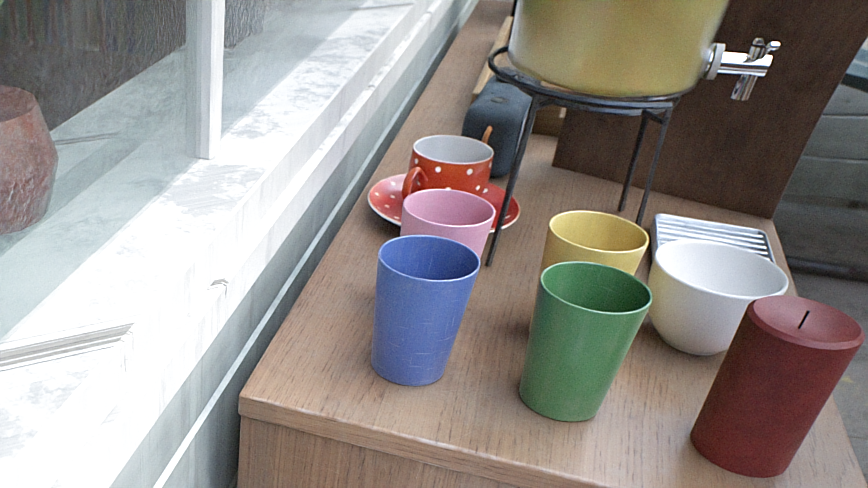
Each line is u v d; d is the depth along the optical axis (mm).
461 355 698
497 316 748
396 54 1100
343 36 1021
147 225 605
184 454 662
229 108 810
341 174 990
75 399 441
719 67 726
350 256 841
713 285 723
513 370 681
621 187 975
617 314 561
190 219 613
